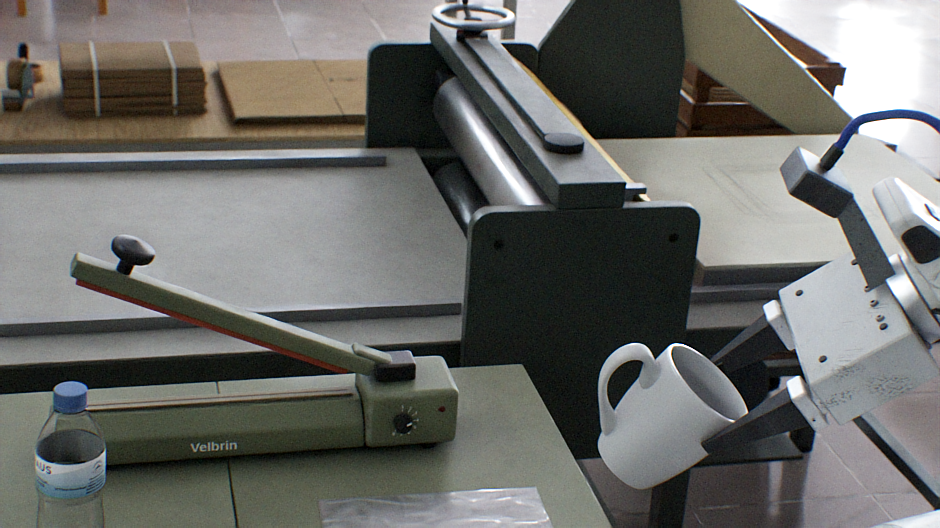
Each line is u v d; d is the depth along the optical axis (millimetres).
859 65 6535
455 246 2389
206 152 2733
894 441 2949
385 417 1576
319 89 4911
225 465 1557
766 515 3079
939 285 1022
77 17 6451
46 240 2307
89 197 2487
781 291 1146
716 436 1082
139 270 2224
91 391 1686
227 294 2165
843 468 3278
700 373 1154
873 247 1038
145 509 1472
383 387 1579
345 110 4720
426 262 2321
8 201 2447
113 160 2605
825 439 3394
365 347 1589
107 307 2100
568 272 2037
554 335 2075
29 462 1540
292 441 1567
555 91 2861
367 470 1565
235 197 2530
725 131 3222
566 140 2104
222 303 1527
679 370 1153
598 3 2804
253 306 2132
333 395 1591
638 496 3115
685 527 3017
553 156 2077
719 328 2171
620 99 2902
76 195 2491
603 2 2806
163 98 4638
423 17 6861
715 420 1082
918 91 6197
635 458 1111
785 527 3042
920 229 1007
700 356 1149
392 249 2361
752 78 2979
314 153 2766
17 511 1456
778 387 3619
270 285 2204
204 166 2645
